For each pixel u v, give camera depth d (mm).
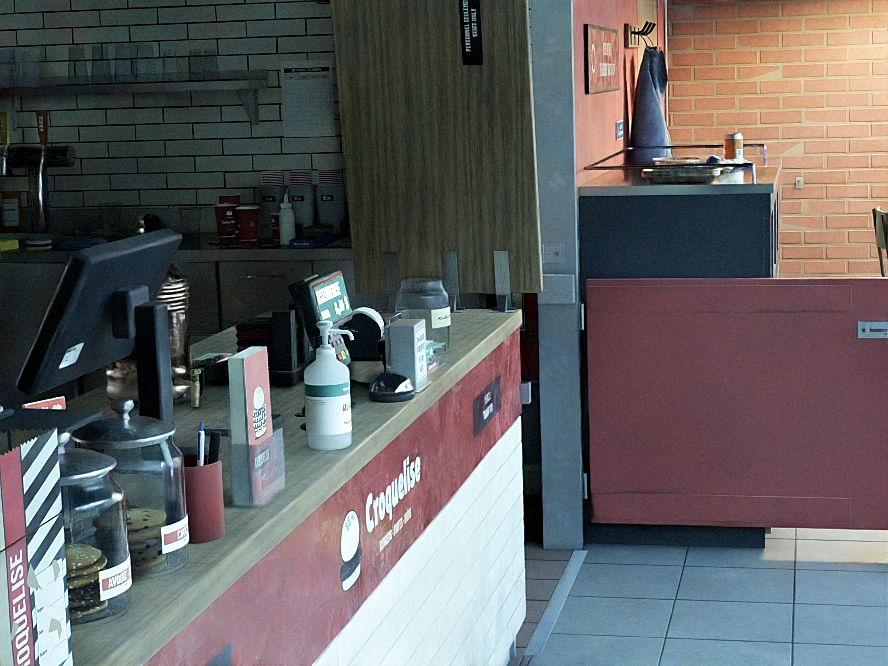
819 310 5043
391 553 2912
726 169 5622
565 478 5265
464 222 4120
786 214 8390
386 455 2877
